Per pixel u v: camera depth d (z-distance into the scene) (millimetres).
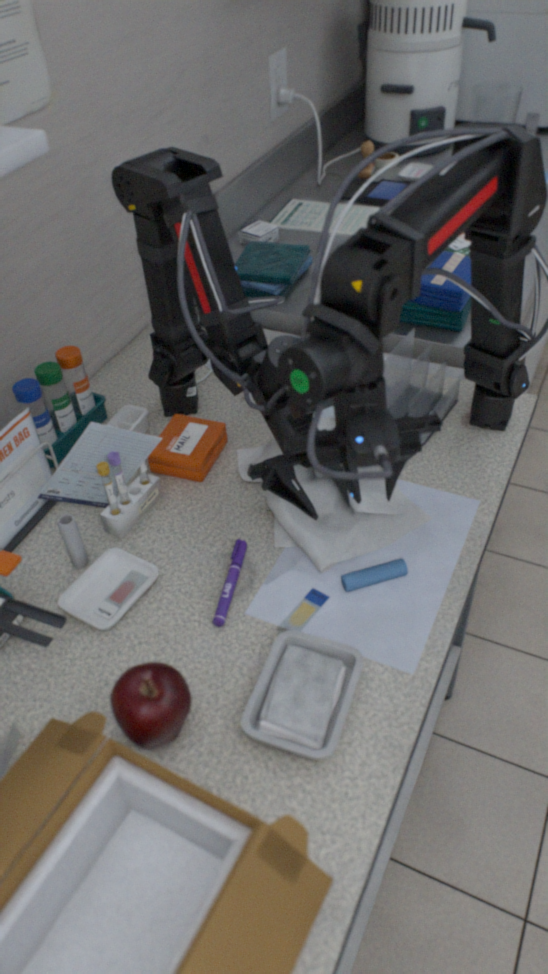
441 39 1669
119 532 969
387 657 817
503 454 1056
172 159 912
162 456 1042
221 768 734
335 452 778
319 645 803
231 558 921
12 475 939
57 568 944
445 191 722
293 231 1559
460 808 1536
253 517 992
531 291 1317
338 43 1833
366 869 657
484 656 1802
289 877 571
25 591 919
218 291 907
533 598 1923
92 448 913
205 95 1365
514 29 1792
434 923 1382
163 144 1287
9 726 782
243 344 970
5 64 937
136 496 986
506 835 1491
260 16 1467
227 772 730
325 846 673
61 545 974
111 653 843
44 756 649
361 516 975
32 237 1061
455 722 1679
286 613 870
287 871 572
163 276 984
